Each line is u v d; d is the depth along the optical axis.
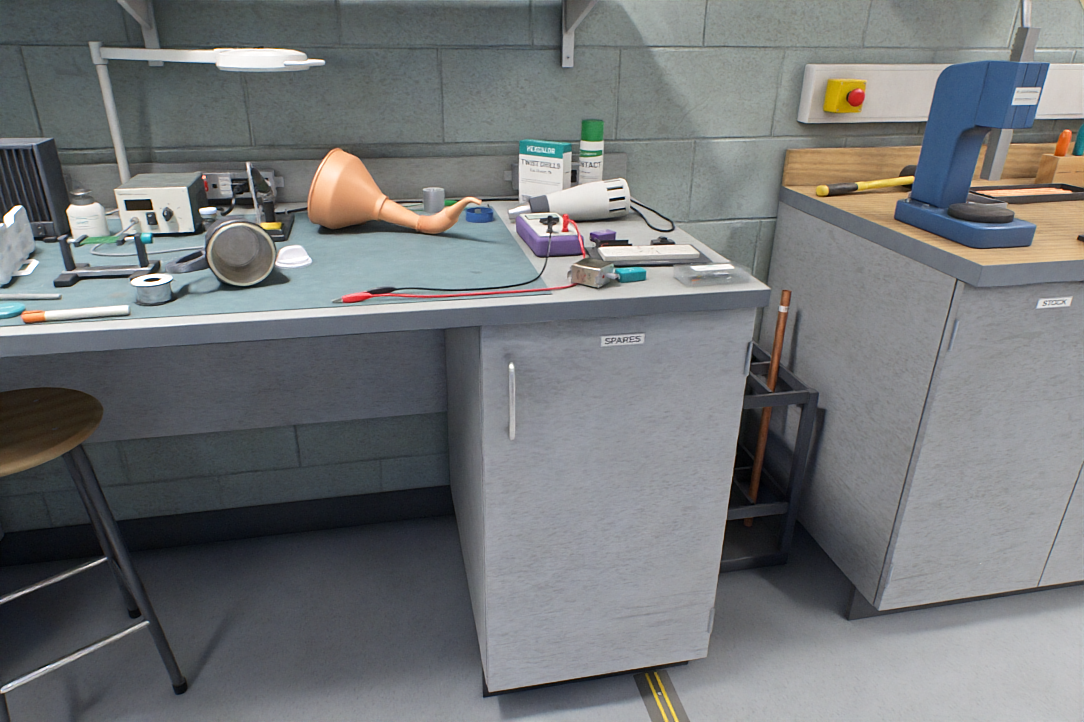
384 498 2.030
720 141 1.816
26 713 1.490
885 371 1.544
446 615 1.745
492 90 1.659
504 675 1.411
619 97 1.722
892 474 1.547
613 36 1.665
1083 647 1.681
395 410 1.893
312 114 1.603
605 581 1.367
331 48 1.559
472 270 1.207
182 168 1.572
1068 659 1.648
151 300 1.041
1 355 0.954
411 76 1.612
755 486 1.959
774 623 1.734
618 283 1.161
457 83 1.638
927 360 1.421
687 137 1.795
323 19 1.534
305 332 1.024
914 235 1.448
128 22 1.467
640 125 1.759
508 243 1.357
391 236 1.391
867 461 1.626
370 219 1.407
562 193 1.488
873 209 1.650
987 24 1.834
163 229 1.359
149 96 1.527
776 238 1.930
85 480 1.322
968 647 1.676
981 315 1.356
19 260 1.203
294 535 2.009
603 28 1.653
